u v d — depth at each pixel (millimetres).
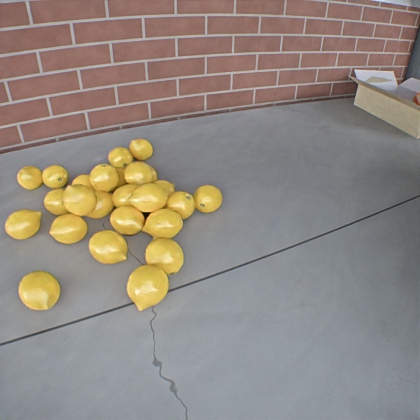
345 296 526
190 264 587
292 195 783
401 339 452
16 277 543
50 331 456
